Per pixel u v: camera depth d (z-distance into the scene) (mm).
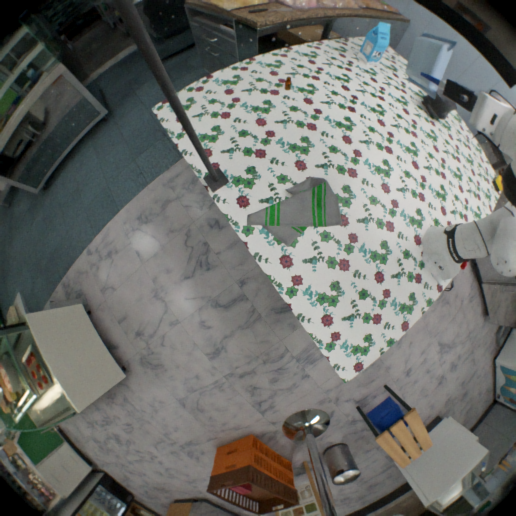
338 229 570
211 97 596
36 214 1342
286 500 722
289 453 1233
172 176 1349
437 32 493
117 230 1329
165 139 1367
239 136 585
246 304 1305
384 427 1233
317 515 626
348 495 1169
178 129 588
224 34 713
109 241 1325
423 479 656
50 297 1297
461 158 591
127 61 1450
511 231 214
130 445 1217
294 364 1283
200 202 1338
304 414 1247
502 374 1041
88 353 991
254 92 596
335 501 1163
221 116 590
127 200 1341
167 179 1348
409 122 595
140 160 1359
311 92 598
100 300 1301
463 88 139
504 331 1272
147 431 1236
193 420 1252
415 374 1270
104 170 1357
